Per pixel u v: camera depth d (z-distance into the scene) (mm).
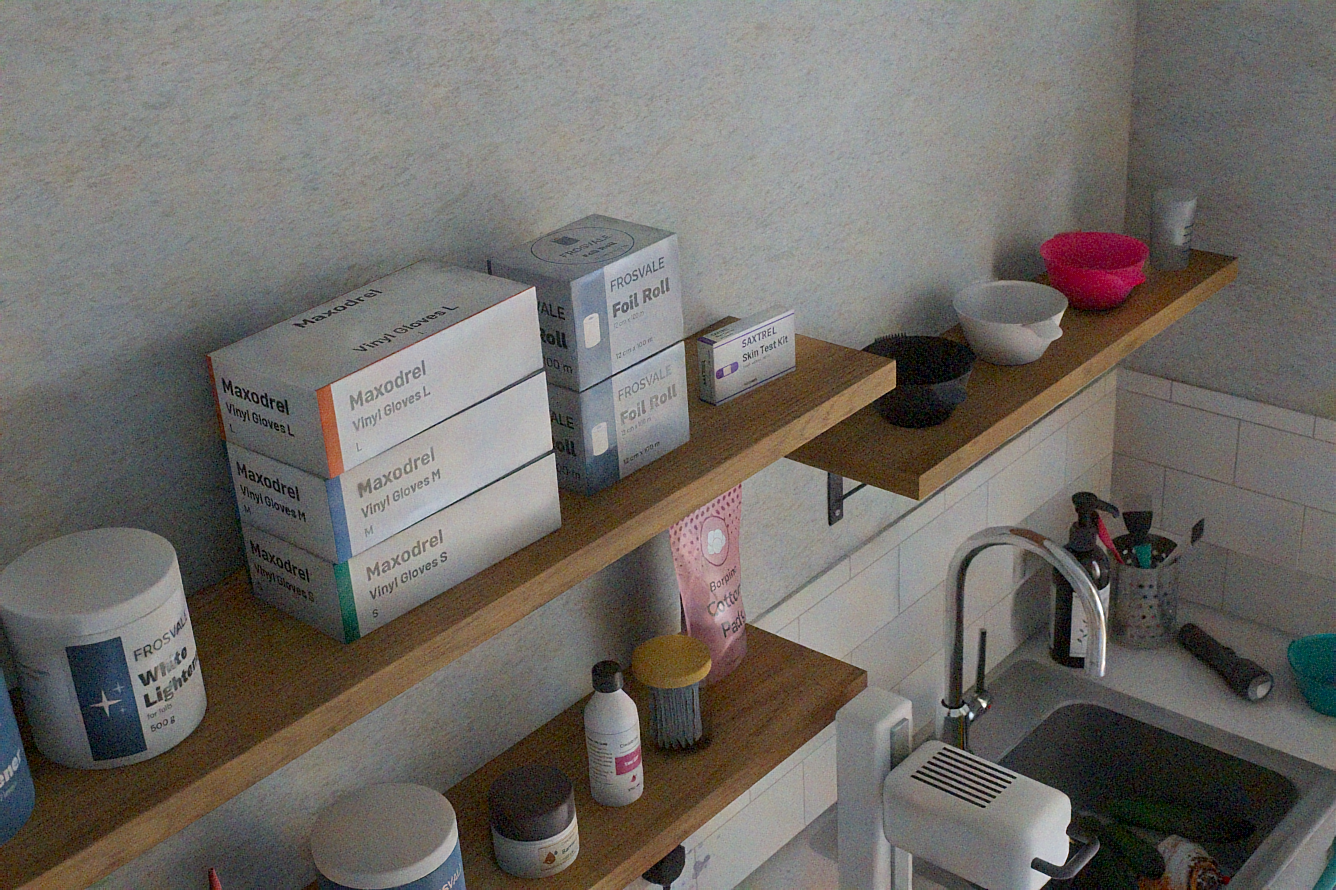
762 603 1993
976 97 2053
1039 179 2213
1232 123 2261
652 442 1523
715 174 1733
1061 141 2230
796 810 2155
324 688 1257
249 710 1239
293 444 1250
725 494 1767
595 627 1777
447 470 1329
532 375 1375
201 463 1359
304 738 1233
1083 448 2490
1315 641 2365
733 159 1748
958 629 2186
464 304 1329
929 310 2098
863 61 1868
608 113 1597
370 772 1588
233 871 1494
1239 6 2196
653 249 1460
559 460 1487
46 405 1245
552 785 1555
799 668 1811
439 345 1289
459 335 1303
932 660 2317
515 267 1432
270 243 1353
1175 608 2467
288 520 1292
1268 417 2378
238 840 1489
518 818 1521
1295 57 2175
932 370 1969
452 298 1341
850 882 1815
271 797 1505
